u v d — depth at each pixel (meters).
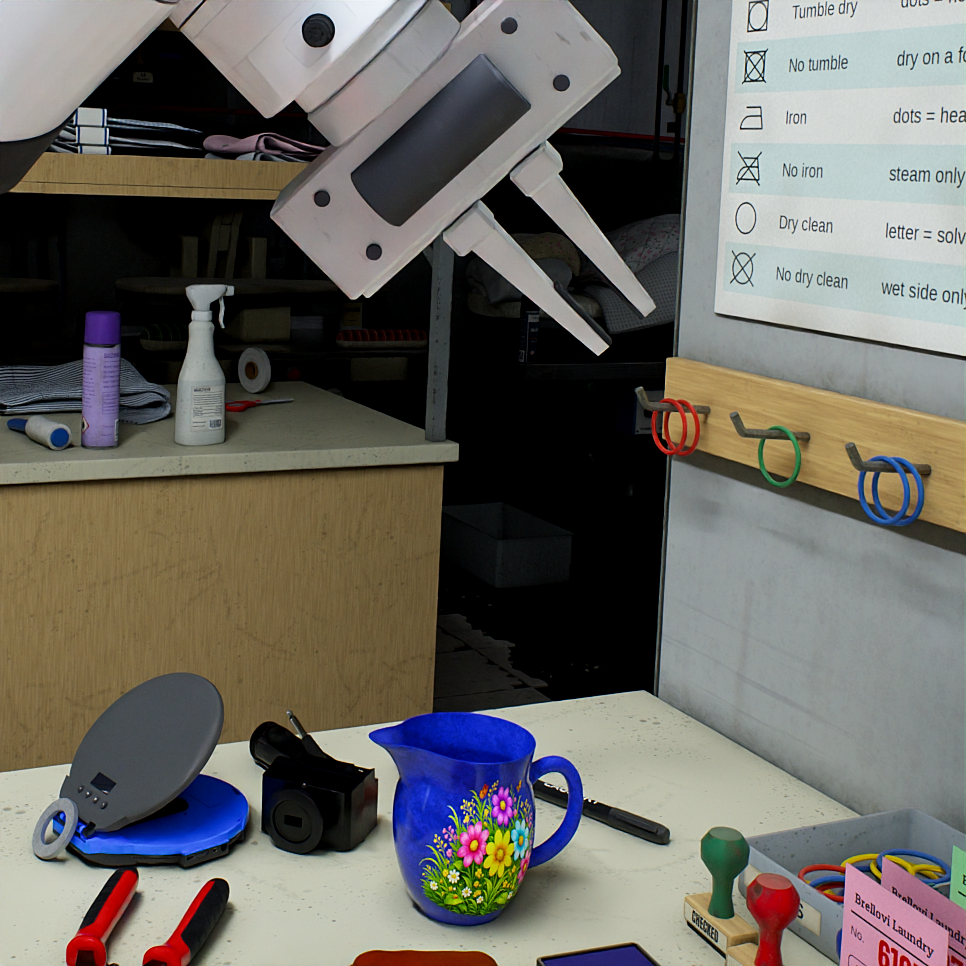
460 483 6.378
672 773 1.299
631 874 1.109
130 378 3.178
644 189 5.674
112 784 1.108
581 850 1.144
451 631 4.581
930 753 1.166
